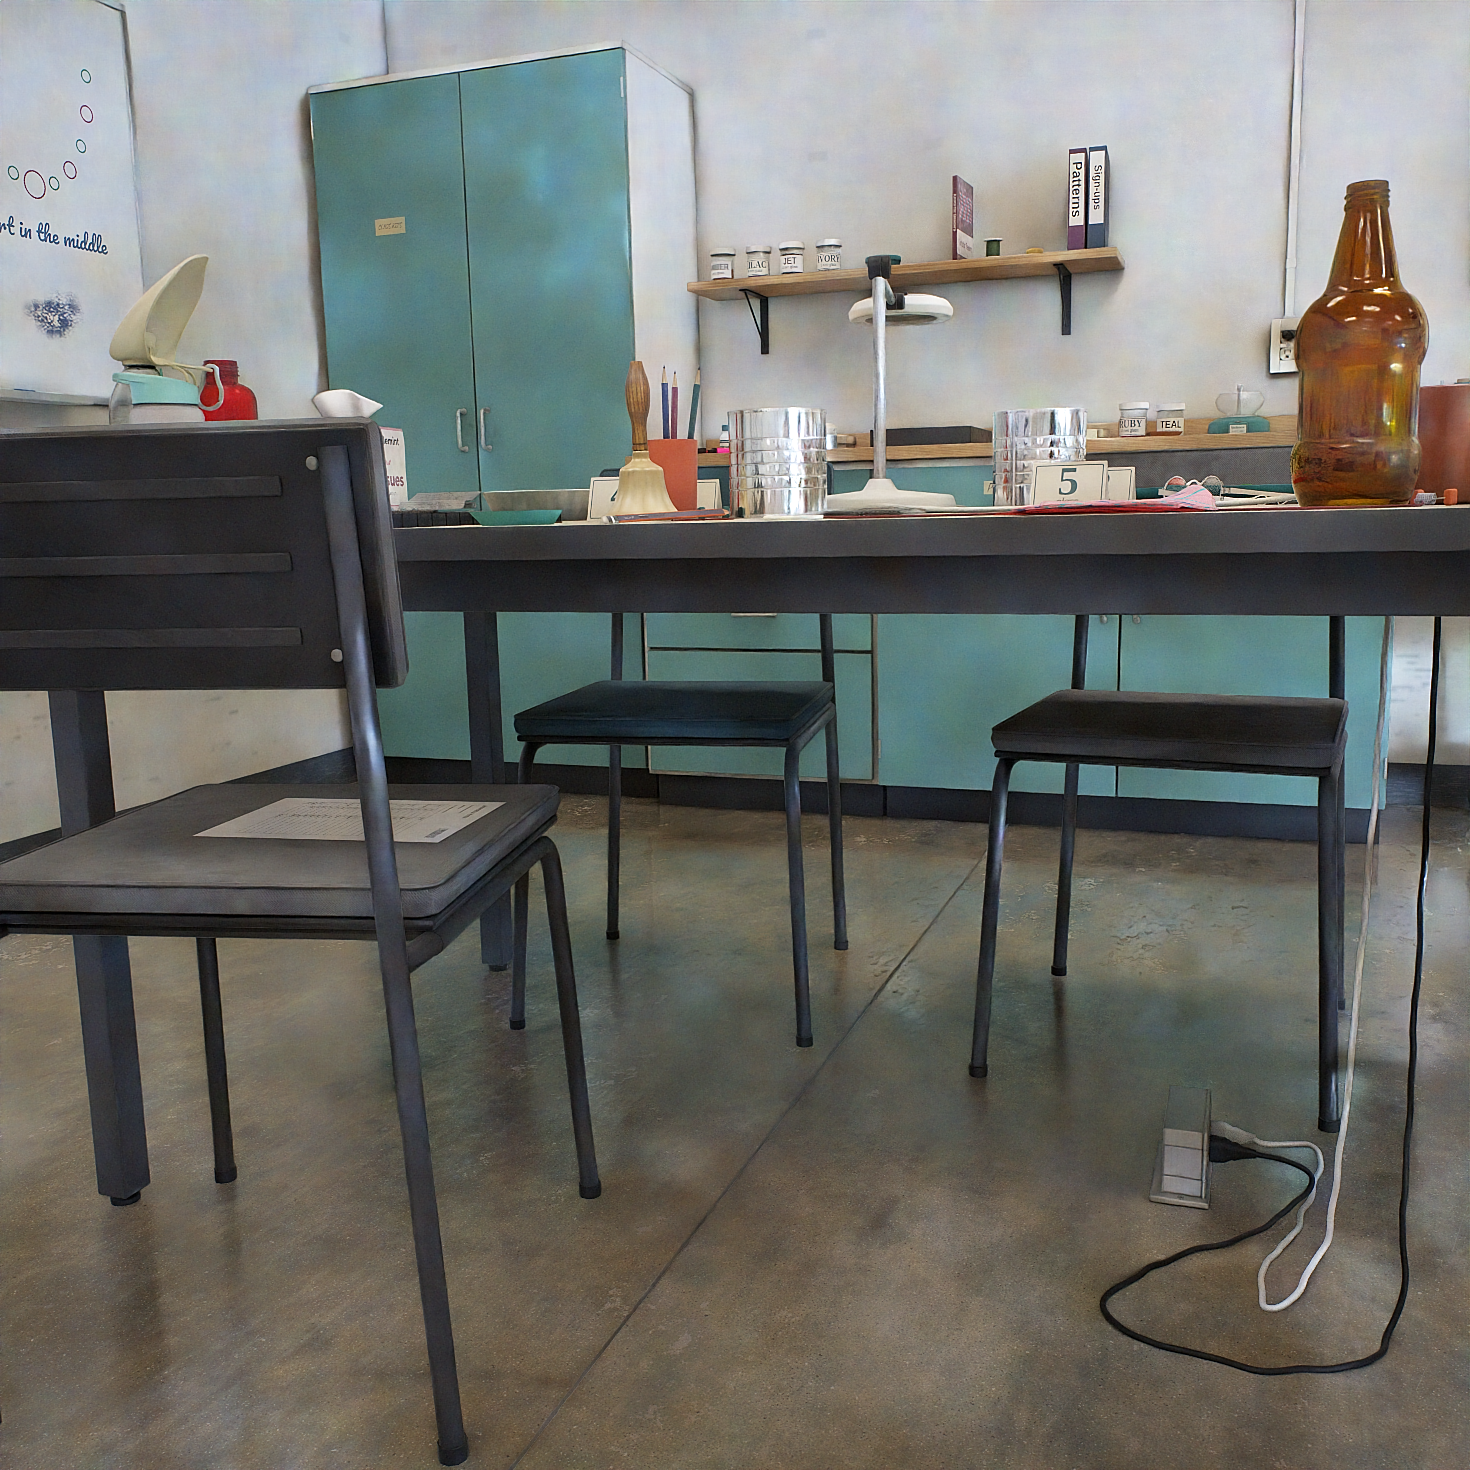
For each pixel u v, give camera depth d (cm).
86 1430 117.4
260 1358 126.9
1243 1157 152.5
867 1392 120.0
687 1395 120.2
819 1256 142.0
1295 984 217.6
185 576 102.7
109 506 101.8
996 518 103.6
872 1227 147.4
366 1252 144.8
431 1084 187.1
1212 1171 157.9
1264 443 289.0
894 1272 138.7
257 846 122.6
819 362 375.0
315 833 126.8
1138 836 315.2
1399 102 319.0
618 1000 217.5
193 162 334.1
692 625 343.3
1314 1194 149.9
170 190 327.4
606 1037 202.3
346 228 367.5
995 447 155.2
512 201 350.0
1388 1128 167.6
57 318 296.5
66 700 146.3
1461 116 315.3
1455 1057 188.1
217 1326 132.1
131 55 314.9
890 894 273.0
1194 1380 120.6
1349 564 102.4
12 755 291.0
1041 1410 117.1
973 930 248.8
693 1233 147.0
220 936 116.1
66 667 106.1
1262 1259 139.5
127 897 112.9
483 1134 171.7
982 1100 178.1
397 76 355.5
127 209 313.7
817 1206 152.1
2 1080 191.8
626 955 239.4
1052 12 341.5
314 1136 172.2
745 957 236.8
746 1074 188.0
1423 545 94.0
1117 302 346.6
